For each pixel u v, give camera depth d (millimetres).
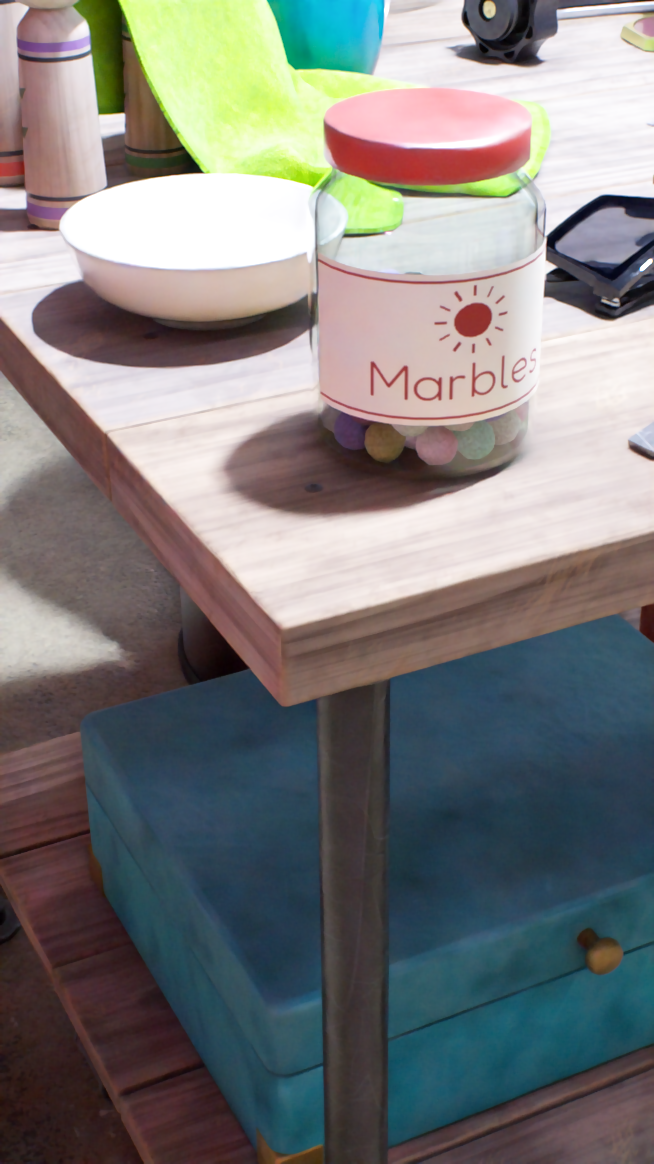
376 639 574
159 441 670
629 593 616
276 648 561
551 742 1164
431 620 581
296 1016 960
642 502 623
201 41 903
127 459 660
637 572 613
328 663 570
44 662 1875
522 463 650
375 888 679
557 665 1244
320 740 649
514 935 1011
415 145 580
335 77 1024
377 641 575
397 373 614
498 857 1063
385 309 604
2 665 1871
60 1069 1372
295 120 929
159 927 1125
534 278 618
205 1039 1087
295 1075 982
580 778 1130
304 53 1021
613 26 1237
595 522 610
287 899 1032
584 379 715
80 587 2010
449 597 580
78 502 2189
